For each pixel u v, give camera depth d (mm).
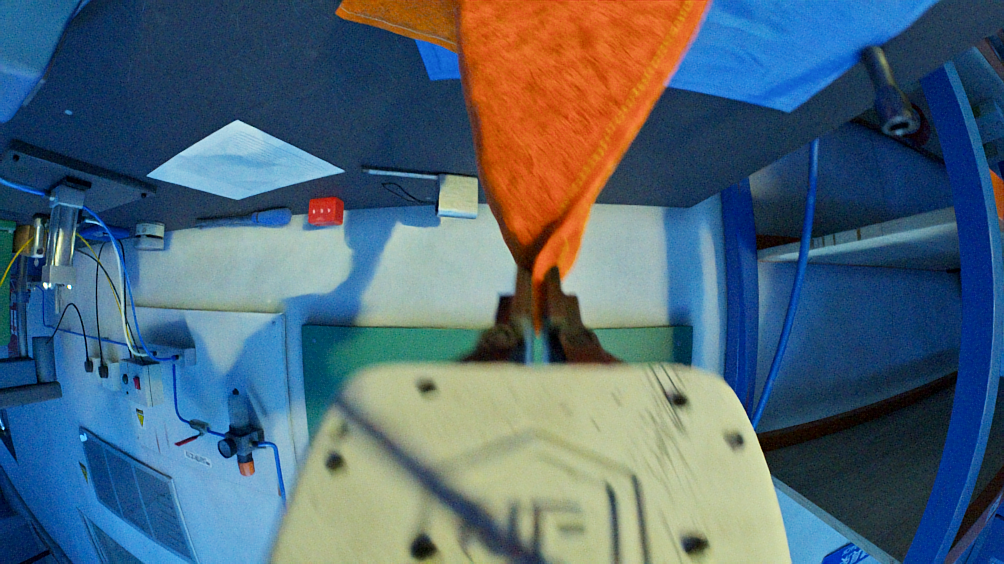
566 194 133
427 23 171
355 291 643
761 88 202
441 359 610
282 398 634
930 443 285
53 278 237
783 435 521
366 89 253
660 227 604
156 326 673
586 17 122
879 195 552
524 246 150
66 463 747
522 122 144
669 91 241
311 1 147
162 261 692
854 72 140
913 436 341
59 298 255
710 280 593
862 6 81
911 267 481
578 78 127
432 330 613
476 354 107
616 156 122
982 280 93
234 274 668
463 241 631
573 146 131
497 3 142
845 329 557
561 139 134
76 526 748
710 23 151
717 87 218
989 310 84
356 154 386
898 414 458
